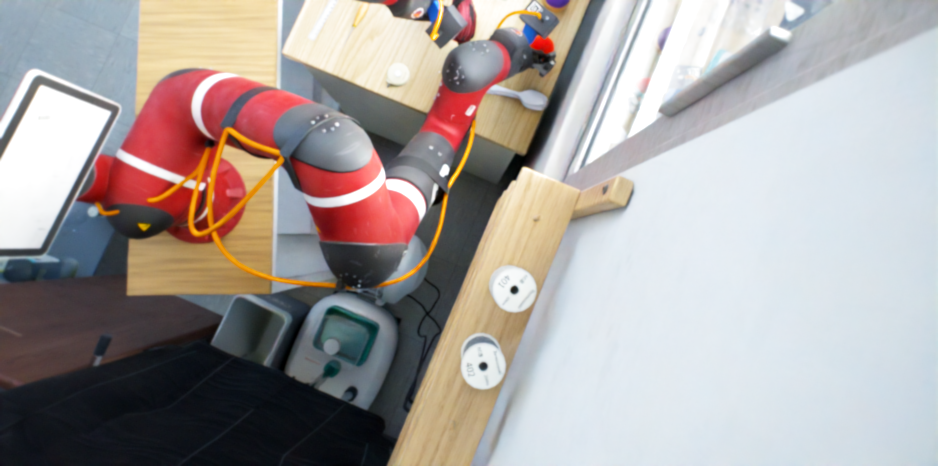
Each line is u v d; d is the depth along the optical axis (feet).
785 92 0.738
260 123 2.069
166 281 3.770
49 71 6.404
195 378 3.166
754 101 0.824
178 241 3.794
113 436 2.239
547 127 4.497
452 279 6.226
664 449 0.560
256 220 3.810
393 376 6.131
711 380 0.527
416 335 6.171
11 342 3.432
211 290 3.767
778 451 0.401
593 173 1.960
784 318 0.457
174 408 2.737
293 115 2.012
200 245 3.793
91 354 3.716
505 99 3.850
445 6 3.525
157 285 3.768
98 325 4.227
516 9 3.907
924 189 0.368
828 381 0.381
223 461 2.395
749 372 0.474
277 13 3.965
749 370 0.475
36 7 6.469
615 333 0.847
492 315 1.366
